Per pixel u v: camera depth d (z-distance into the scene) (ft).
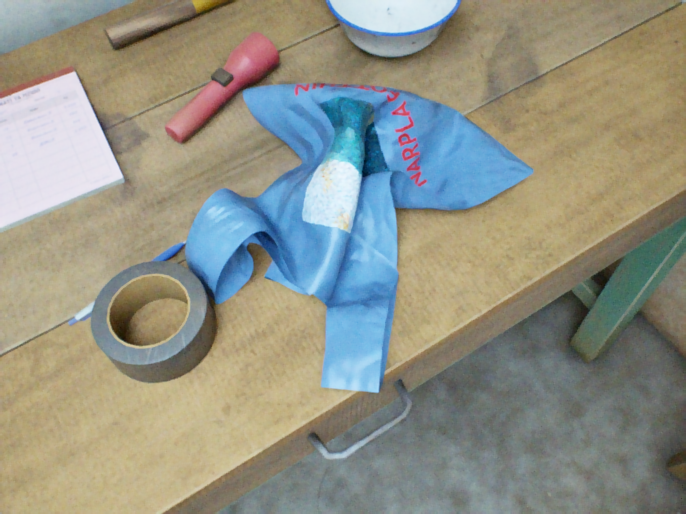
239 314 2.196
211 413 2.023
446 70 2.761
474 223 2.353
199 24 2.961
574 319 4.860
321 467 4.360
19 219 2.395
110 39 2.829
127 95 2.745
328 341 2.032
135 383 2.082
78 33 2.957
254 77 2.668
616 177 2.442
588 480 4.265
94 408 2.044
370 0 2.911
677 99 2.635
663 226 2.853
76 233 2.385
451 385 4.626
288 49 2.857
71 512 1.885
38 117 2.656
